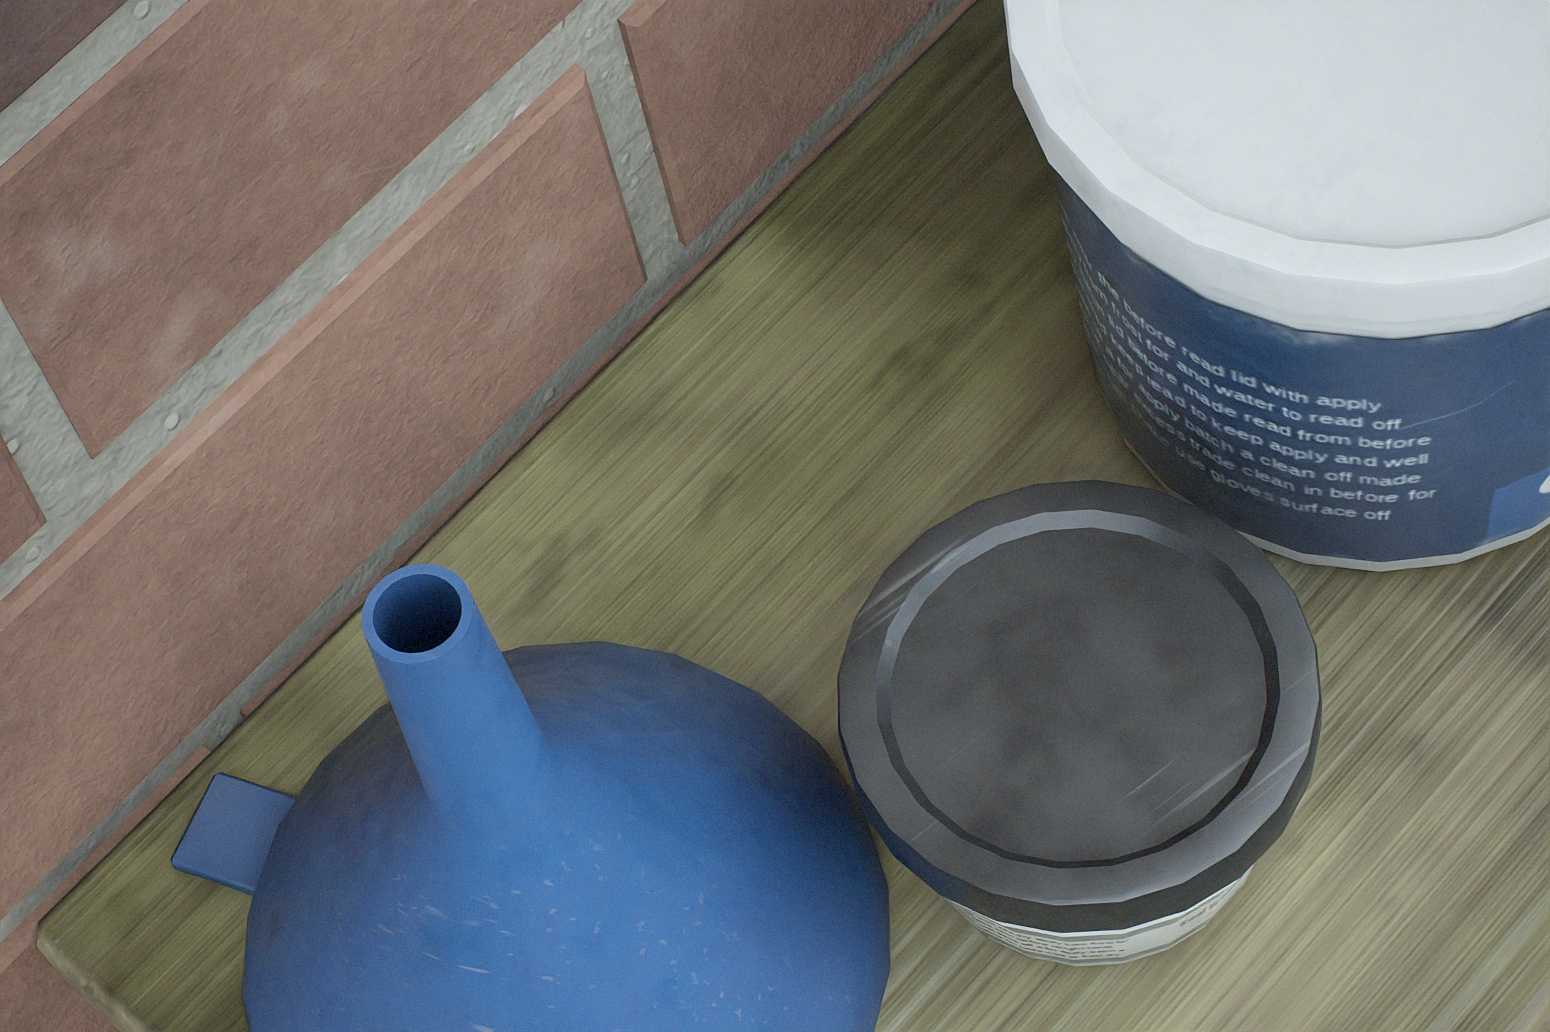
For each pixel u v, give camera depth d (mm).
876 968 543
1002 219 618
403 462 588
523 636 588
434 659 458
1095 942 526
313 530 578
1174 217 493
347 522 585
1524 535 569
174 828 578
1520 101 498
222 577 565
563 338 605
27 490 514
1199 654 521
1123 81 508
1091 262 537
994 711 521
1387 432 526
